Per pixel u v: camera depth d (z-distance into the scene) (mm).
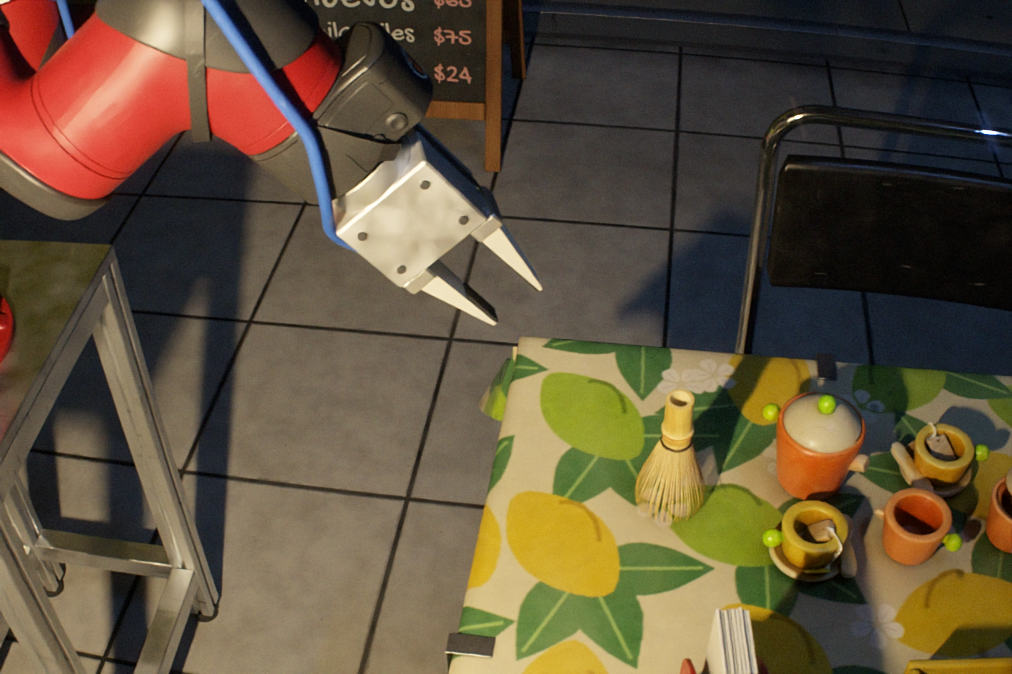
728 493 967
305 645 1740
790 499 959
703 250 2438
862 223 1305
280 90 622
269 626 1767
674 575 906
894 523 882
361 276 2408
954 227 1283
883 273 1336
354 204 703
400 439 2062
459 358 2214
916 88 2947
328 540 1895
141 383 1451
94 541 1722
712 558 917
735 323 2263
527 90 2954
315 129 650
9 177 644
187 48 599
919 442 949
